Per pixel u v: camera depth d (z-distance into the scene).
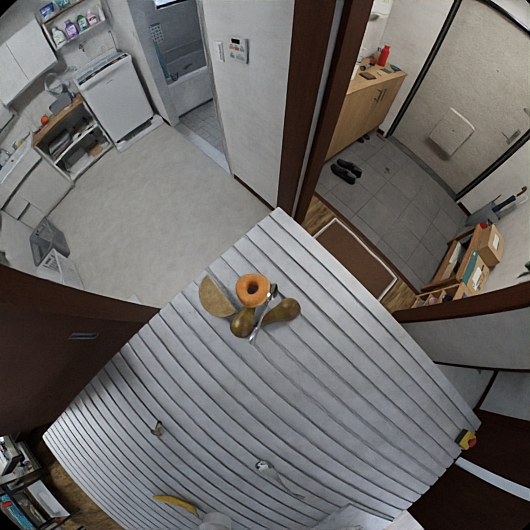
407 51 1.053
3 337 0.227
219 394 0.548
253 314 0.589
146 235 1.647
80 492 0.798
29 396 0.381
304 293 0.645
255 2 0.375
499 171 1.173
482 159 1.335
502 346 0.591
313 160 0.925
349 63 0.477
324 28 0.333
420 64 1.076
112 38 1.028
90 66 1.086
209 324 0.614
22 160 0.997
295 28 0.378
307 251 0.686
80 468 0.387
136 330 0.838
